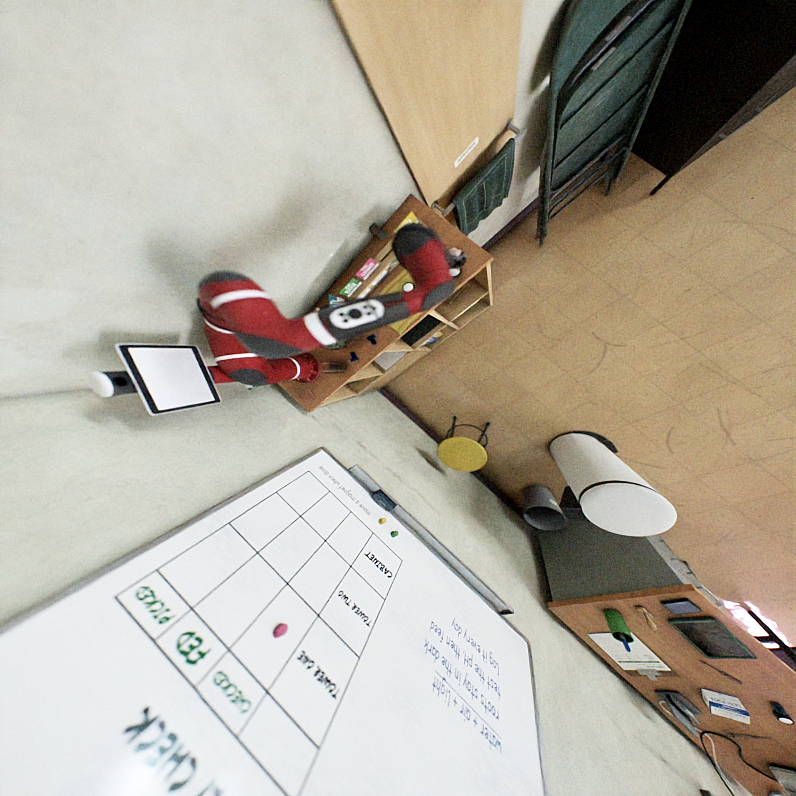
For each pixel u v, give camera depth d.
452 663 0.749
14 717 0.344
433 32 0.438
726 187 1.113
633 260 1.288
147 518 0.586
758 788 1.054
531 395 1.647
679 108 0.866
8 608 0.404
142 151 0.374
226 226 0.537
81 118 0.320
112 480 0.598
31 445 0.559
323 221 0.667
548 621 1.162
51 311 0.489
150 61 0.313
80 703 0.377
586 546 1.357
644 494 0.957
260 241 0.613
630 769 0.856
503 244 1.469
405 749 0.552
